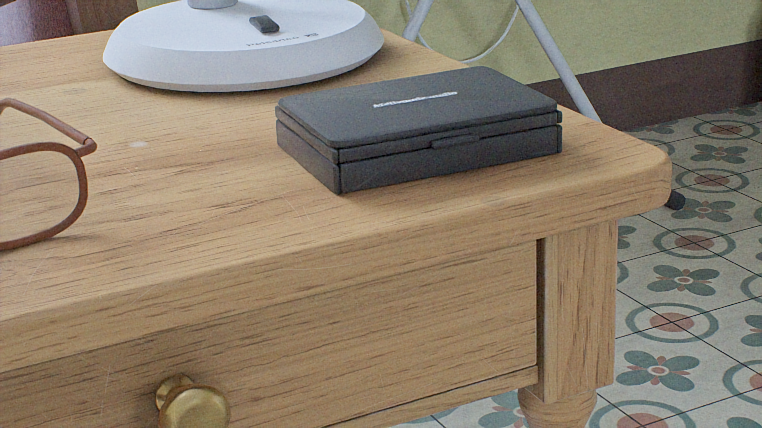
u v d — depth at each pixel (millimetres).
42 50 877
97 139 701
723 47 2680
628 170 627
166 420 548
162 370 572
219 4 858
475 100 653
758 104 2753
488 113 633
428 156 624
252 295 551
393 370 627
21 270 548
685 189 2330
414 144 619
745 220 2191
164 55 770
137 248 565
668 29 2604
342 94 671
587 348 675
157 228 584
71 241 575
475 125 630
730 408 1646
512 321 651
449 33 2384
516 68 2471
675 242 2120
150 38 795
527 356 662
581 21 2505
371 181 617
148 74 772
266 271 550
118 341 531
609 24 2536
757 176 2374
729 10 2658
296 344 599
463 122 626
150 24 828
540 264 651
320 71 772
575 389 680
